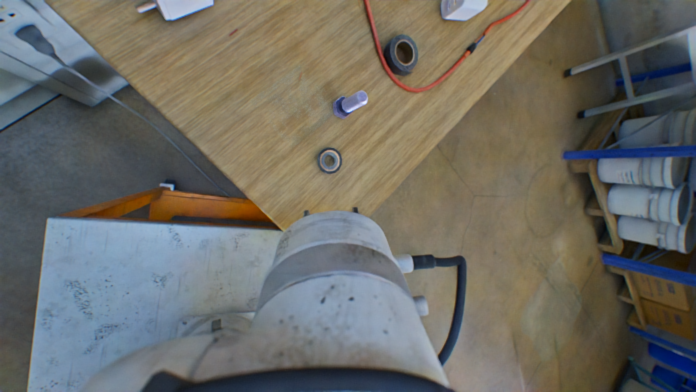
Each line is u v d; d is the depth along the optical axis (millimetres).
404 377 63
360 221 162
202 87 269
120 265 353
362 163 360
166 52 253
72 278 333
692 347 2797
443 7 388
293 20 302
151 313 374
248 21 282
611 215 2188
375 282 101
